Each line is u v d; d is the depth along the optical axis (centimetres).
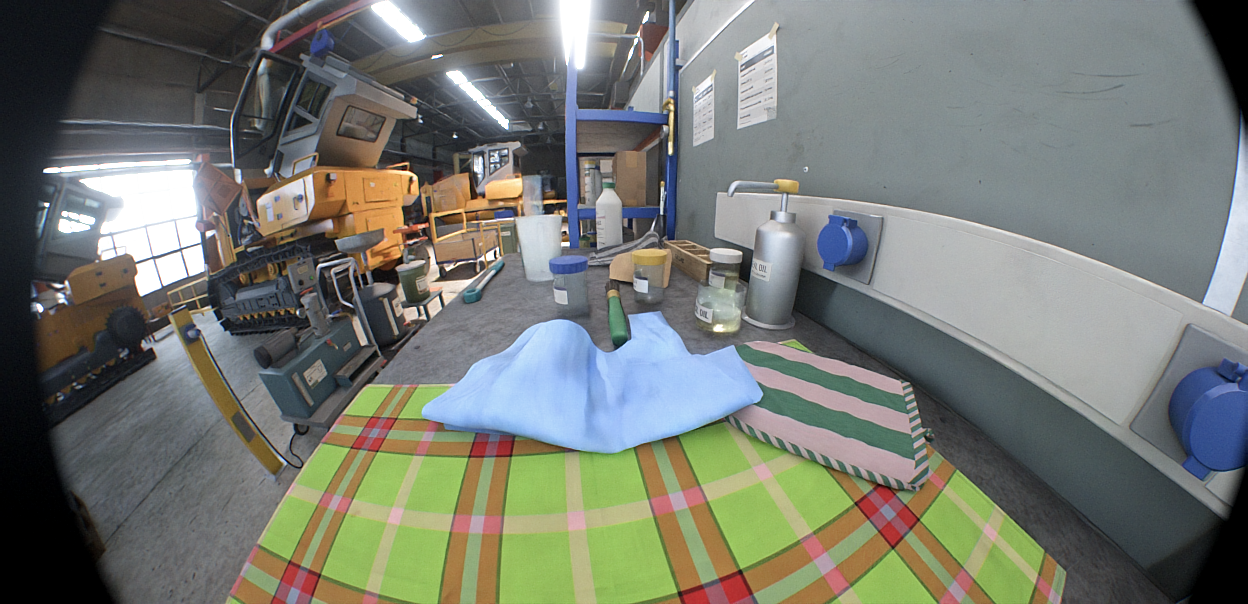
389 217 269.6
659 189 132.5
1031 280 8.5
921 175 19.9
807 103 34.1
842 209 30.0
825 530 11.2
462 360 28.7
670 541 12.1
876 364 28.1
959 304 15.9
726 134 60.4
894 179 23.7
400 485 12.1
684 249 68.5
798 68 33.1
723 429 20.9
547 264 74.4
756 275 38.4
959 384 17.0
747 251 59.5
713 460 18.0
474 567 8.8
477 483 14.4
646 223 167.1
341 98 133.1
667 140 92.3
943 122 15.1
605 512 13.9
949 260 16.7
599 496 15.0
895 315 26.2
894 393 19.6
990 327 12.6
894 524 9.8
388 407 18.9
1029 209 8.6
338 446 12.4
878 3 14.7
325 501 7.6
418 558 7.9
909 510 10.3
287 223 122.8
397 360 26.6
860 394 20.4
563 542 11.6
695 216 85.6
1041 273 7.5
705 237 80.2
